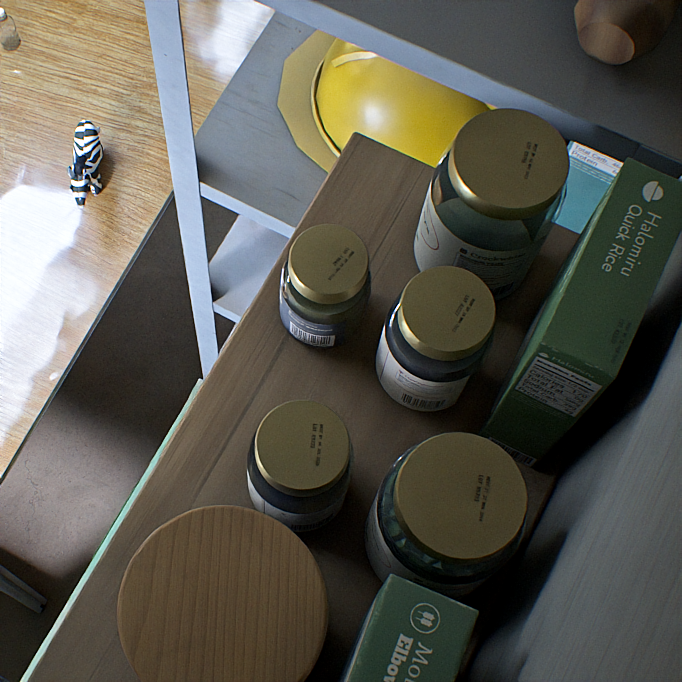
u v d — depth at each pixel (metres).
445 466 0.610
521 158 0.674
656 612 0.361
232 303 1.487
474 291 0.679
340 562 0.735
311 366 0.783
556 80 0.779
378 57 1.075
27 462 2.713
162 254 2.900
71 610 0.729
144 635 0.585
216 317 2.834
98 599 0.730
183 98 1.033
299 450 0.654
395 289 0.802
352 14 0.803
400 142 1.095
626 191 0.613
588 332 0.584
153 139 2.086
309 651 0.580
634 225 0.605
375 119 1.095
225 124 1.202
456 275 0.683
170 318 2.836
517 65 0.784
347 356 0.785
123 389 2.772
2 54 2.162
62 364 1.932
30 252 2.010
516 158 0.675
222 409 0.774
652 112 0.768
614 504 0.521
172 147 1.135
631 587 0.410
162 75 1.015
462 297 0.678
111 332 2.827
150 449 2.716
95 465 2.705
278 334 0.793
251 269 1.504
